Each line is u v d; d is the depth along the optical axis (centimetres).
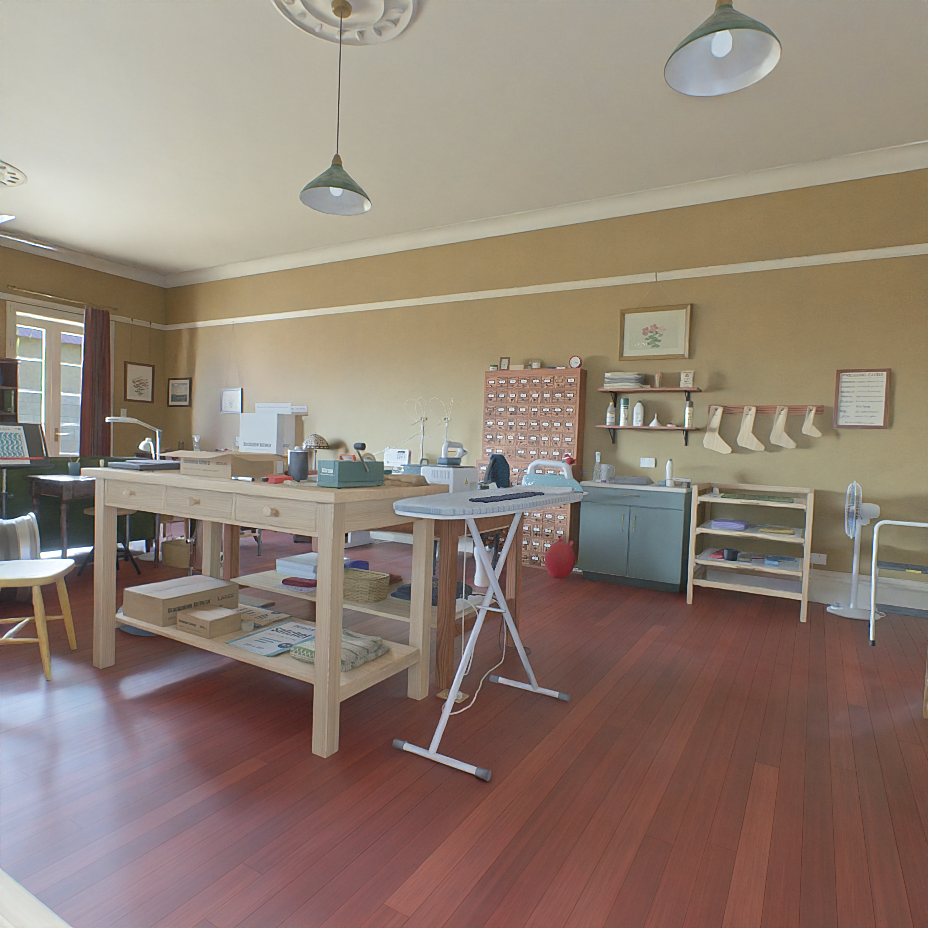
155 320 825.8
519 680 275.3
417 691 250.1
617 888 147.4
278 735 216.3
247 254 709.3
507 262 571.1
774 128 391.9
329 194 301.4
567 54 325.9
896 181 418.8
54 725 217.4
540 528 528.0
